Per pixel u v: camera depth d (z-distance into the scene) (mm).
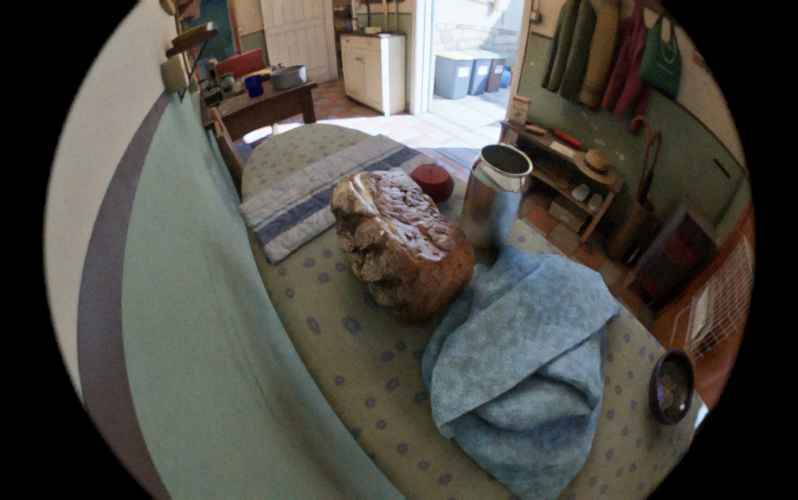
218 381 118
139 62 137
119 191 89
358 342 242
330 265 300
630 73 782
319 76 3383
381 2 1893
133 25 92
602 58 879
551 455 150
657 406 135
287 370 310
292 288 280
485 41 2965
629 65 775
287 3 2289
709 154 621
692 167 768
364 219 225
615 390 189
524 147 1675
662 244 925
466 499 144
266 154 467
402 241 214
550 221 1582
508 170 284
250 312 312
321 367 227
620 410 173
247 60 1337
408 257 202
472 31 2721
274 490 81
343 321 256
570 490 129
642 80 755
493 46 3114
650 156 1003
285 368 307
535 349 192
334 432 294
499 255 291
